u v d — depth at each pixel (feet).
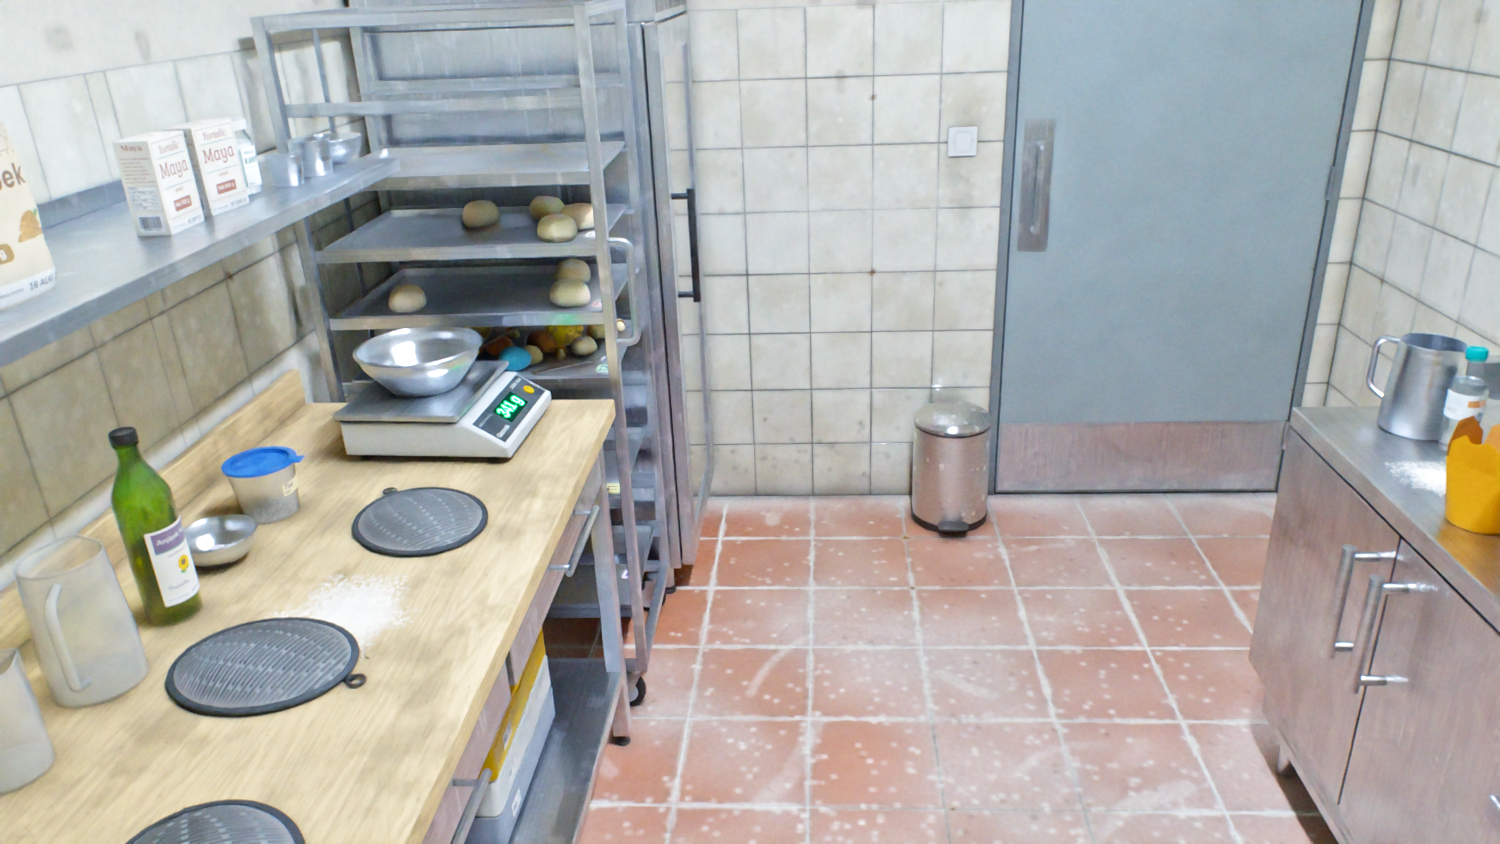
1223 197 10.615
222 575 5.396
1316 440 6.606
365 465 6.555
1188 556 10.707
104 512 5.514
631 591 8.310
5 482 4.888
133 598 5.224
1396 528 5.688
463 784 4.432
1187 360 11.311
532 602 5.662
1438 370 6.241
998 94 10.365
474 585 5.218
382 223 8.449
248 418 6.804
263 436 6.983
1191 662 9.119
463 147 8.424
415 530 5.599
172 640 4.875
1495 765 4.864
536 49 8.389
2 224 3.803
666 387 9.476
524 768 6.855
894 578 10.532
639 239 8.761
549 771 7.123
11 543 4.921
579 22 6.654
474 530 5.677
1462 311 8.937
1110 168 10.567
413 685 4.498
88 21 5.481
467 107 6.959
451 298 8.199
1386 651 5.804
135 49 5.854
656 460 9.562
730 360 11.629
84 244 4.765
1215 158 10.471
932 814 7.614
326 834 3.731
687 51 10.094
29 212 3.919
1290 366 11.272
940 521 11.291
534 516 5.858
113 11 5.675
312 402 7.818
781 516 11.798
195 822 3.705
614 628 7.953
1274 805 7.571
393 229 8.258
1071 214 10.769
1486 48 8.576
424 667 4.613
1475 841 5.021
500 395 6.883
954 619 9.842
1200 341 11.220
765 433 11.955
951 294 11.190
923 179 10.733
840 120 10.549
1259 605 7.506
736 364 11.644
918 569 10.671
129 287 4.116
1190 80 10.197
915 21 10.145
